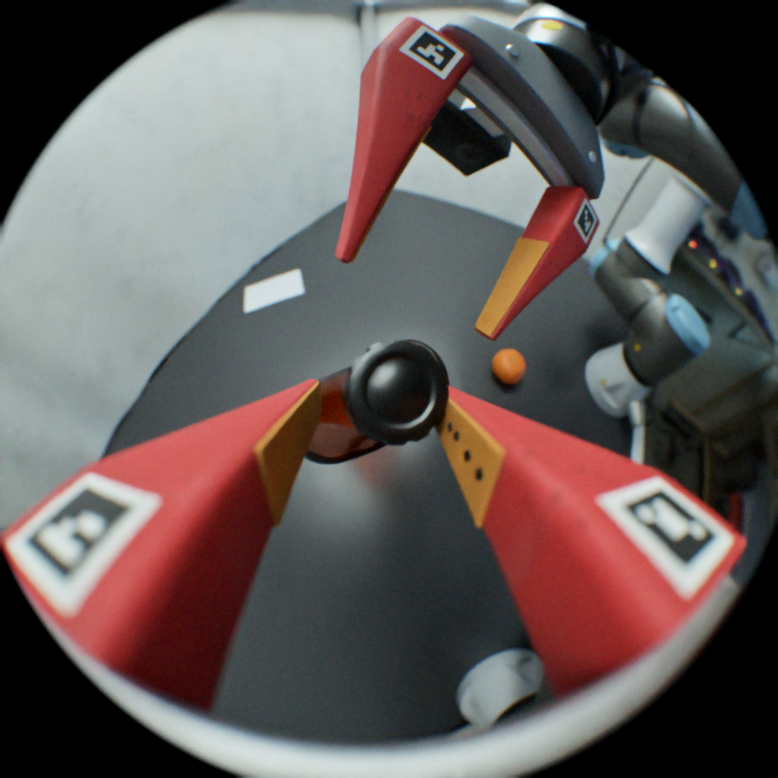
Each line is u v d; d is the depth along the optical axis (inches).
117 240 8.35
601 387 12.84
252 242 18.43
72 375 8.57
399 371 2.82
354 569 10.08
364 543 10.66
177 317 15.35
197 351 15.83
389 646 8.19
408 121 2.05
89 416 10.60
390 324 16.25
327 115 15.23
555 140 2.48
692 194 3.96
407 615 8.97
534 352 15.23
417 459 12.45
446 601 9.22
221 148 10.60
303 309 17.08
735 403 24.48
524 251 4.11
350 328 16.17
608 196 14.25
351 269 18.91
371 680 7.21
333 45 9.07
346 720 5.77
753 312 10.72
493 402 13.73
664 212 5.91
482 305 17.03
